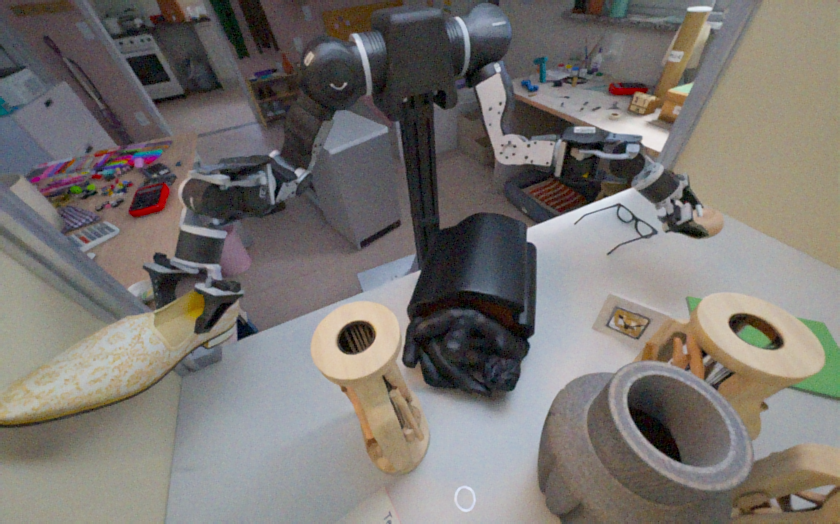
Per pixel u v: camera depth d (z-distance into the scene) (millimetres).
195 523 471
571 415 328
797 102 682
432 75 577
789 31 658
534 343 640
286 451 532
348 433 545
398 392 394
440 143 2786
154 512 464
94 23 2745
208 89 4975
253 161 516
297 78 3440
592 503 285
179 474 519
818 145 676
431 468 498
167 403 576
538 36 2124
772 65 697
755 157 777
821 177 689
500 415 547
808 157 696
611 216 908
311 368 638
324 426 556
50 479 350
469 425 539
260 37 3163
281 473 509
